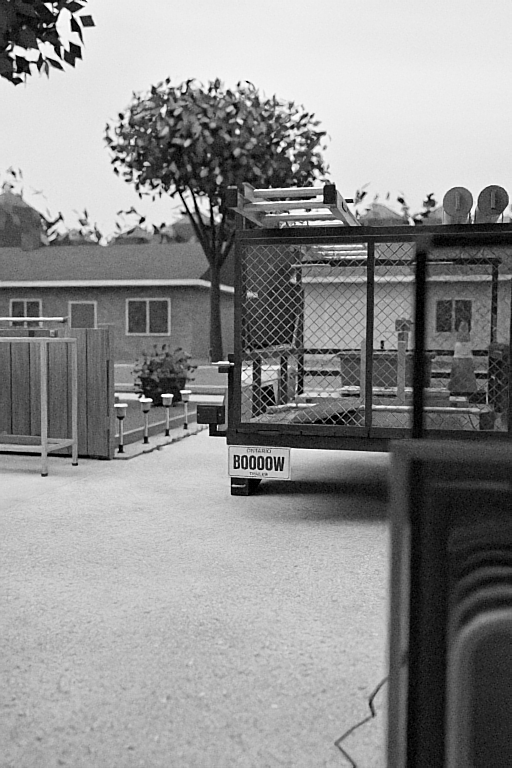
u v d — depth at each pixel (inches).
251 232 141.57
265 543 123.95
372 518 141.56
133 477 181.11
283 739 63.70
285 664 78.24
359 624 89.26
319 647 82.57
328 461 206.23
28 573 107.63
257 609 93.94
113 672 76.15
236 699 70.64
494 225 131.16
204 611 93.15
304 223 158.19
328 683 74.02
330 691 72.36
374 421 140.48
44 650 81.38
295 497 159.64
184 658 79.54
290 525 135.89
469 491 38.00
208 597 98.14
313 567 111.20
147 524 135.98
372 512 146.41
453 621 35.22
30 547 120.82
